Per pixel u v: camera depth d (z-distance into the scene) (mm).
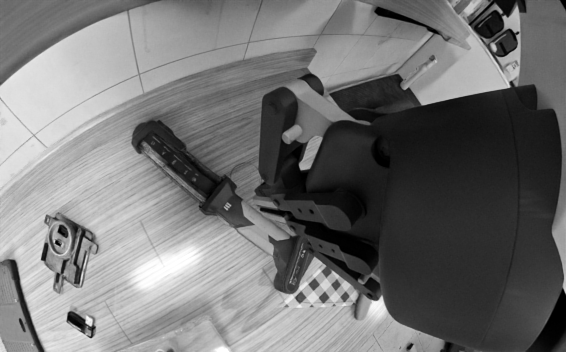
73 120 231
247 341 283
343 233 93
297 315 319
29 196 226
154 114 343
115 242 272
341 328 330
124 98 281
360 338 332
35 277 191
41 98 154
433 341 1359
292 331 307
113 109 273
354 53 599
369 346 1196
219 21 261
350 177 69
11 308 126
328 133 68
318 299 336
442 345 1376
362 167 62
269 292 320
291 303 322
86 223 262
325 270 357
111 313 232
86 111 240
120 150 315
